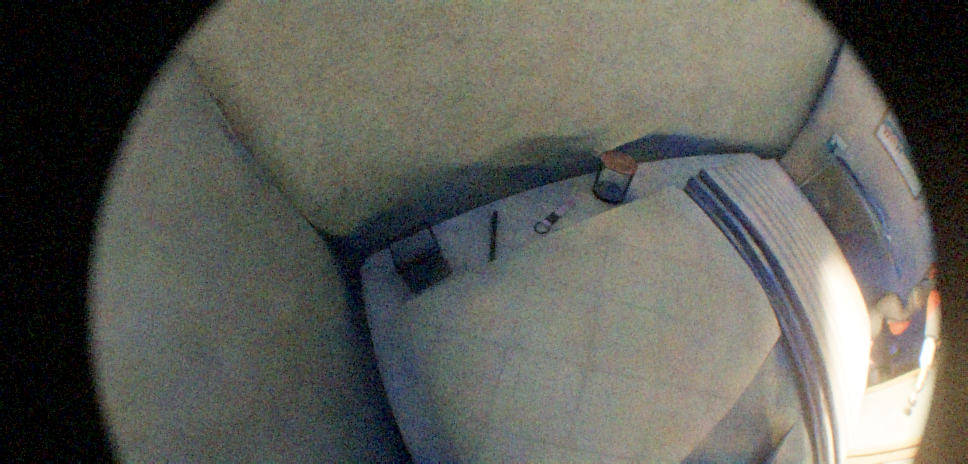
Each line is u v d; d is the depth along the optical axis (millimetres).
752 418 306
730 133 597
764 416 303
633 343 265
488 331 277
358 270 536
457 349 278
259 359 145
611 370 254
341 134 257
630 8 176
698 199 465
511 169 497
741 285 289
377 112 260
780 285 341
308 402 193
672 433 223
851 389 187
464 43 215
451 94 290
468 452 257
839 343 246
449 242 464
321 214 355
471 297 301
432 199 476
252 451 93
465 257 449
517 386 253
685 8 145
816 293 305
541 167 525
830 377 222
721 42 208
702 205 462
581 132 464
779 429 283
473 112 338
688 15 161
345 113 232
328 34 109
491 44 229
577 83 339
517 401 248
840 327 262
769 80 291
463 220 484
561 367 256
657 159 645
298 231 275
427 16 153
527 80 311
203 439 52
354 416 267
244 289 146
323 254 344
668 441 221
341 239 432
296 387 185
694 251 307
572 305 281
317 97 182
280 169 232
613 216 348
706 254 308
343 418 242
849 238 578
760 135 649
